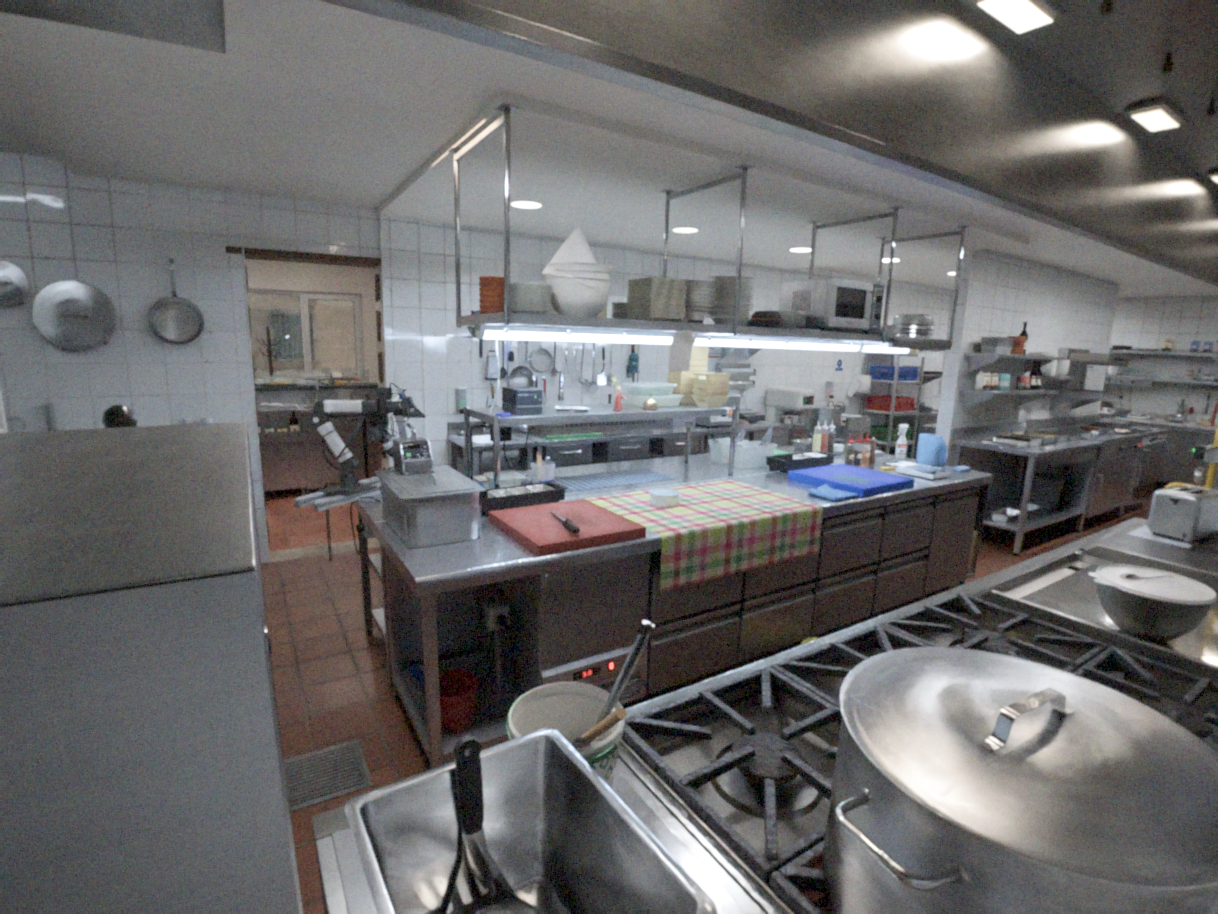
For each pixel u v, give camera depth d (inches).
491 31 32.55
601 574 92.52
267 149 112.59
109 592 8.67
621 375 217.27
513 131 96.41
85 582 8.79
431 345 179.07
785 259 225.56
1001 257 200.86
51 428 132.87
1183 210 100.37
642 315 110.42
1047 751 23.91
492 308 107.86
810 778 36.83
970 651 33.07
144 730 9.21
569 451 185.04
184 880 9.90
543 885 29.91
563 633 90.72
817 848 31.51
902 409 286.87
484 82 82.30
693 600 103.62
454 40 70.46
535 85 83.04
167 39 32.35
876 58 51.64
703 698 45.47
